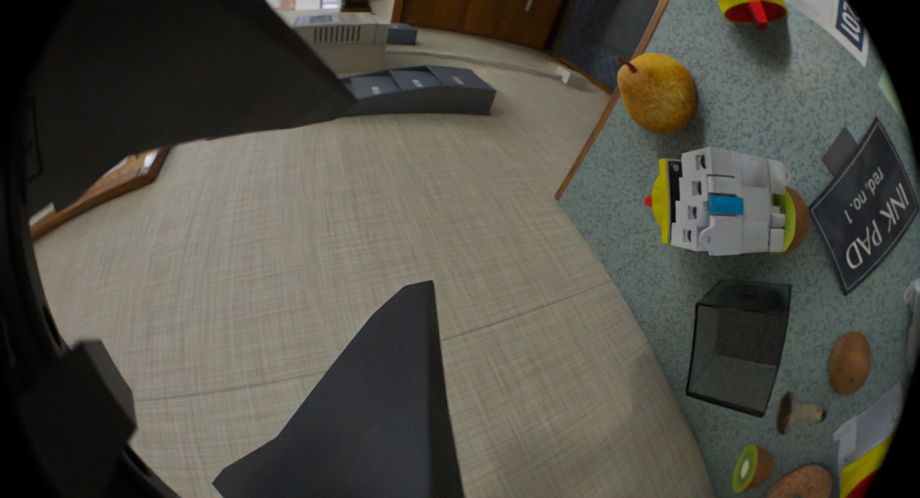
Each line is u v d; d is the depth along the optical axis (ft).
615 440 0.672
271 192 0.905
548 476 0.588
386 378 0.175
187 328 0.559
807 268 0.354
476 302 0.851
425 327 0.206
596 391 0.760
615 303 0.985
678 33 0.519
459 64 2.240
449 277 0.880
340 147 1.135
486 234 1.024
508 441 0.631
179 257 0.658
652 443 0.678
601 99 2.909
